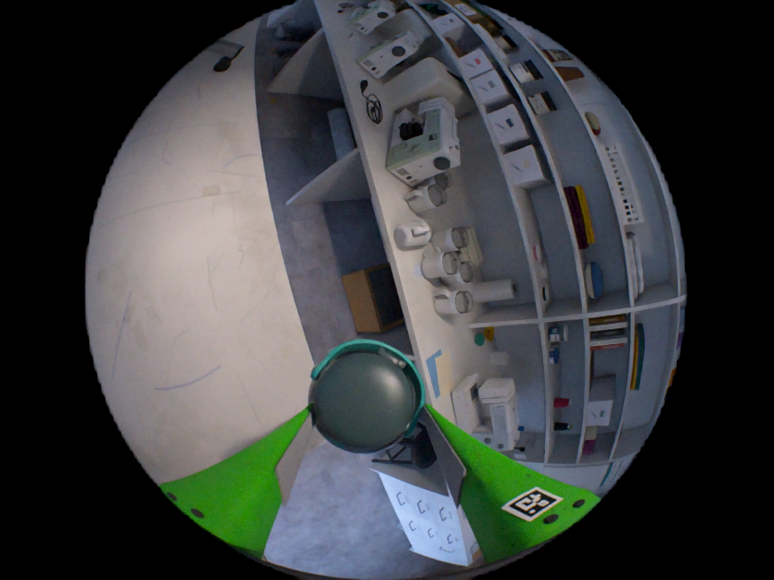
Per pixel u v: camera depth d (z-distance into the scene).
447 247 1.297
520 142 1.146
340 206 1.950
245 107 0.511
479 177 1.522
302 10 1.375
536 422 1.599
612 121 0.842
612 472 0.929
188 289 0.423
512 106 1.025
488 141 1.414
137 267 0.350
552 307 1.291
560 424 1.271
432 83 1.089
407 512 1.679
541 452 1.401
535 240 1.260
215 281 0.461
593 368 1.202
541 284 1.237
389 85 1.243
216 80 0.444
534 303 1.470
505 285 1.429
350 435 0.134
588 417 1.098
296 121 1.748
